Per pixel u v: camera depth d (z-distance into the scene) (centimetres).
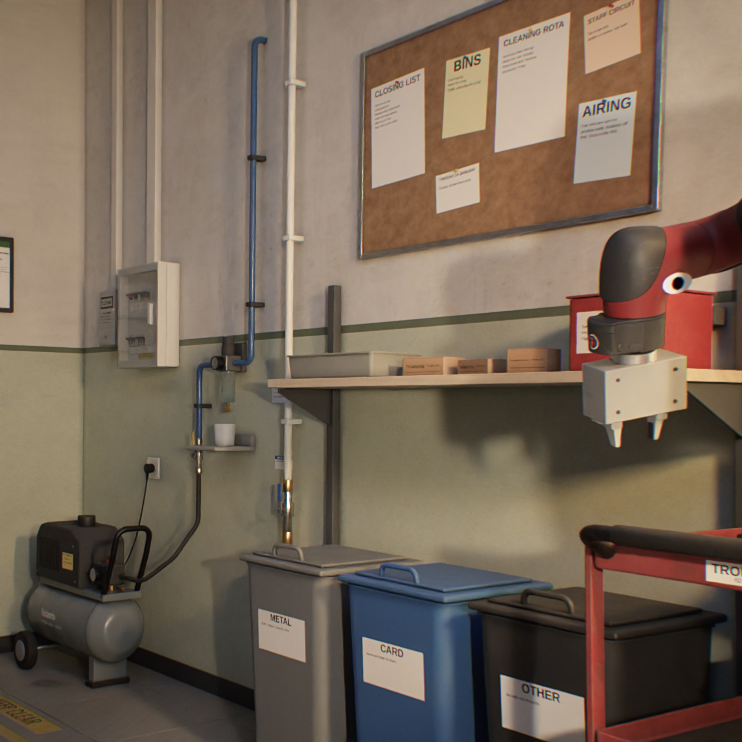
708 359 225.1
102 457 450.7
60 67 458.4
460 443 288.0
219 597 379.5
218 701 372.8
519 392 272.2
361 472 319.6
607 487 251.7
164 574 409.7
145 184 423.3
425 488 298.3
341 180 328.1
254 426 363.3
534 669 220.5
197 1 393.9
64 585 407.1
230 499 374.4
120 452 438.2
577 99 258.5
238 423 370.9
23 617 449.3
